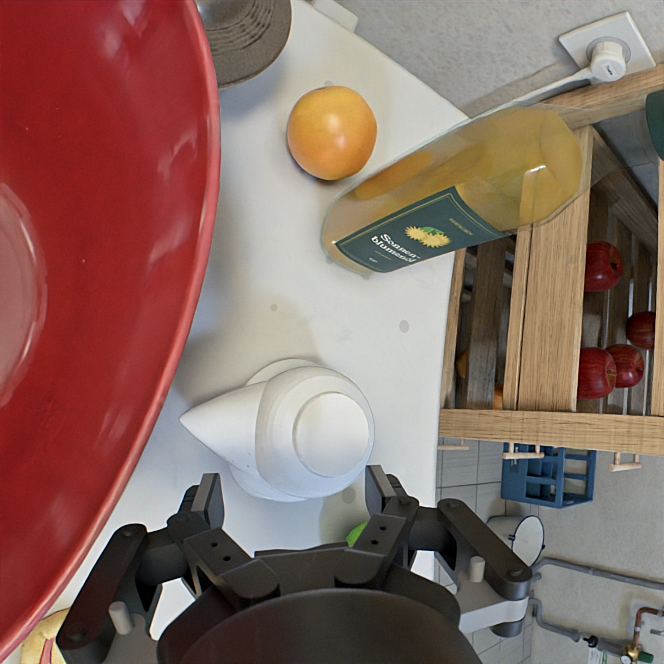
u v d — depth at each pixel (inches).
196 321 7.77
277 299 9.56
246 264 8.61
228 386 8.75
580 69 15.02
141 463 6.98
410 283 13.48
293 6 7.14
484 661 72.54
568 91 16.61
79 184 3.97
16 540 3.01
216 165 3.63
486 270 28.44
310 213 9.86
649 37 12.65
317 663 2.08
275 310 9.57
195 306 3.87
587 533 78.85
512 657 80.44
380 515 5.31
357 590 2.86
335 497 11.88
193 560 3.71
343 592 2.75
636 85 14.59
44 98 2.70
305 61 8.20
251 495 9.53
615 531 75.85
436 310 14.69
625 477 74.73
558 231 18.61
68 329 4.76
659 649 71.32
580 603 79.81
